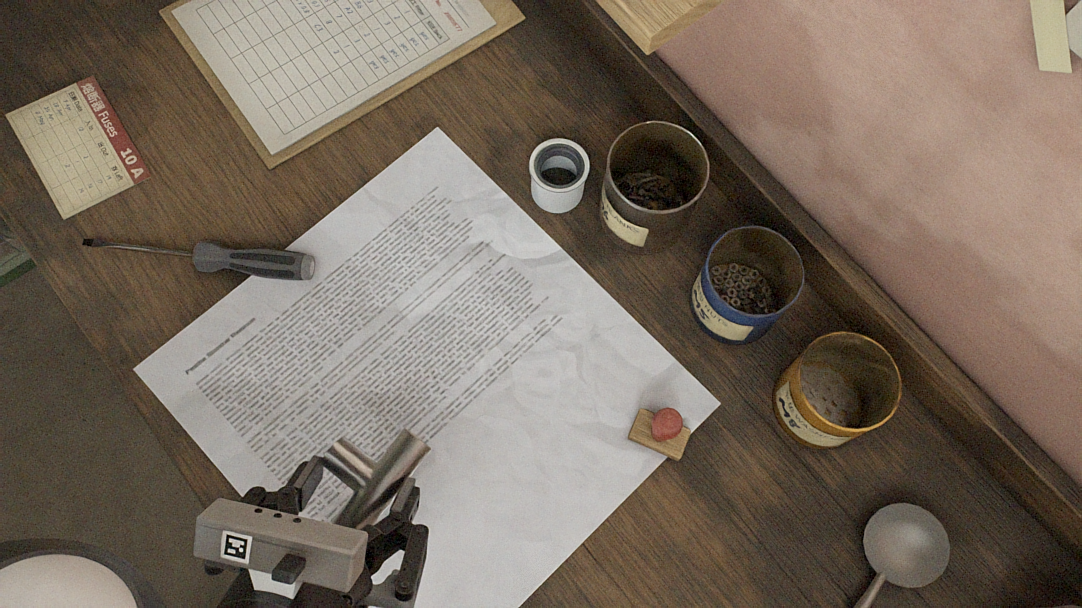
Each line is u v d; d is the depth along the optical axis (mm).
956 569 786
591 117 919
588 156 905
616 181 889
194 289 852
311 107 908
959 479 811
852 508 800
